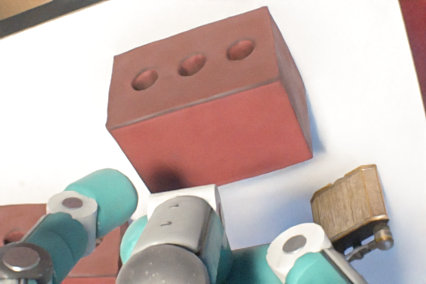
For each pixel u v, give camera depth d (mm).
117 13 329
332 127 379
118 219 245
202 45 323
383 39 341
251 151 317
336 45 343
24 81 354
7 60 345
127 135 309
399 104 369
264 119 304
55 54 343
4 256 202
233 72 302
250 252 207
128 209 248
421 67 1495
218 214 189
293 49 345
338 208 391
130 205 249
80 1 333
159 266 139
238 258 207
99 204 238
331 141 385
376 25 336
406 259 457
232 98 297
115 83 328
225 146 314
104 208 239
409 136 384
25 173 397
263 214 423
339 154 392
